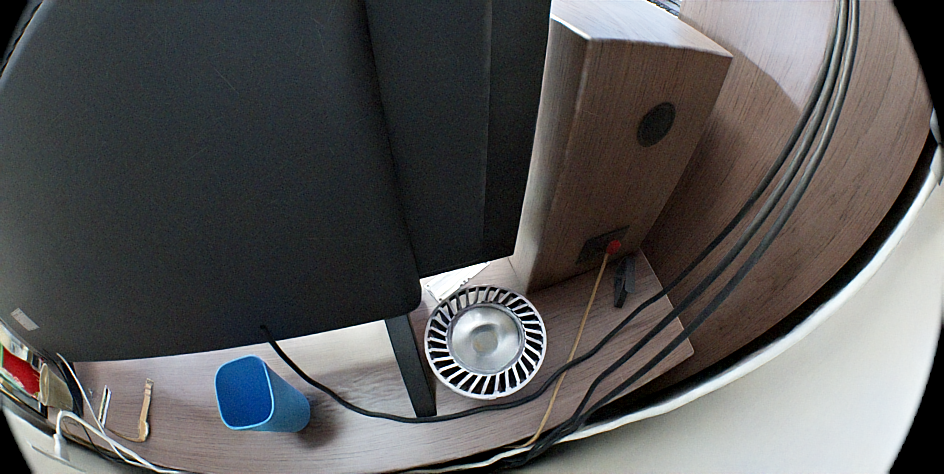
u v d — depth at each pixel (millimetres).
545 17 149
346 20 96
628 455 201
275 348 245
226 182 126
